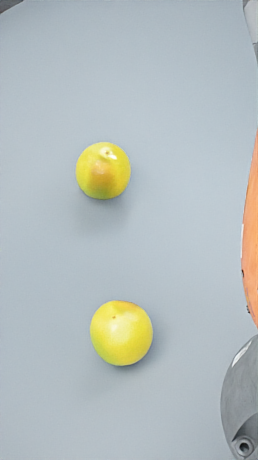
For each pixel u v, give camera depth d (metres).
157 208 1.131
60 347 1.020
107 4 1.355
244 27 1.319
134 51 1.295
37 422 0.969
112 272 1.077
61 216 1.127
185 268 1.078
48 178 1.163
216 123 1.211
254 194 0.642
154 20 1.332
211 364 1.004
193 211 1.127
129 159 1.179
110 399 0.982
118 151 1.086
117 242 1.102
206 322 1.035
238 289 1.060
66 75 1.270
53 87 1.257
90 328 0.968
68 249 1.098
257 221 0.629
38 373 1.002
